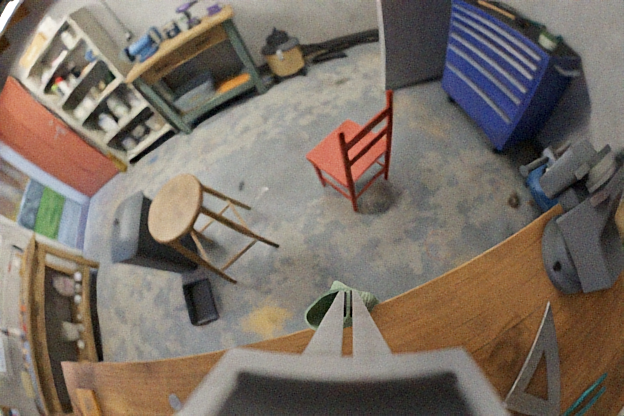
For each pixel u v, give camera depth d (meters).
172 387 0.325
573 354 0.182
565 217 0.218
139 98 1.599
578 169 0.161
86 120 1.420
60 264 1.523
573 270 0.210
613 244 0.139
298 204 1.434
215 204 1.590
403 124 1.481
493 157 1.244
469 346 0.259
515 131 0.946
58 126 1.232
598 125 0.528
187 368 0.335
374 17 1.783
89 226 2.045
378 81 1.692
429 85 1.573
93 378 0.362
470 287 0.290
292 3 1.487
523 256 0.279
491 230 1.104
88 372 0.373
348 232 1.301
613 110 0.369
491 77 0.856
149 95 1.447
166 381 0.331
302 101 1.777
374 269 1.196
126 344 1.355
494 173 1.208
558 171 0.210
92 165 1.906
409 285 1.124
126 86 1.542
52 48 0.649
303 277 1.266
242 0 1.322
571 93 0.632
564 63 0.465
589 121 0.587
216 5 1.224
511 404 0.189
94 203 2.177
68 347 1.198
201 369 0.330
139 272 1.561
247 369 0.060
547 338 0.213
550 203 0.886
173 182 0.909
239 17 1.468
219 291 1.346
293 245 1.346
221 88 1.839
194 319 1.284
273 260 1.341
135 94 1.540
